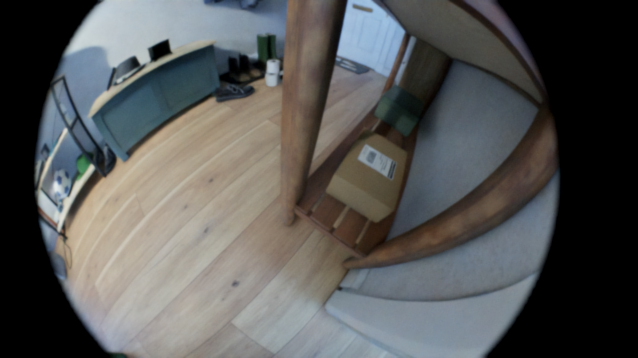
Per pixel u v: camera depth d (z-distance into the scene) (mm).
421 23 174
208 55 795
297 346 330
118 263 341
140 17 323
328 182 467
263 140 840
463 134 274
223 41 1077
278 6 1152
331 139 892
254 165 742
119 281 292
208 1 625
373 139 464
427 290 149
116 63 412
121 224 455
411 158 570
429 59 596
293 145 243
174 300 354
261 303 421
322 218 402
